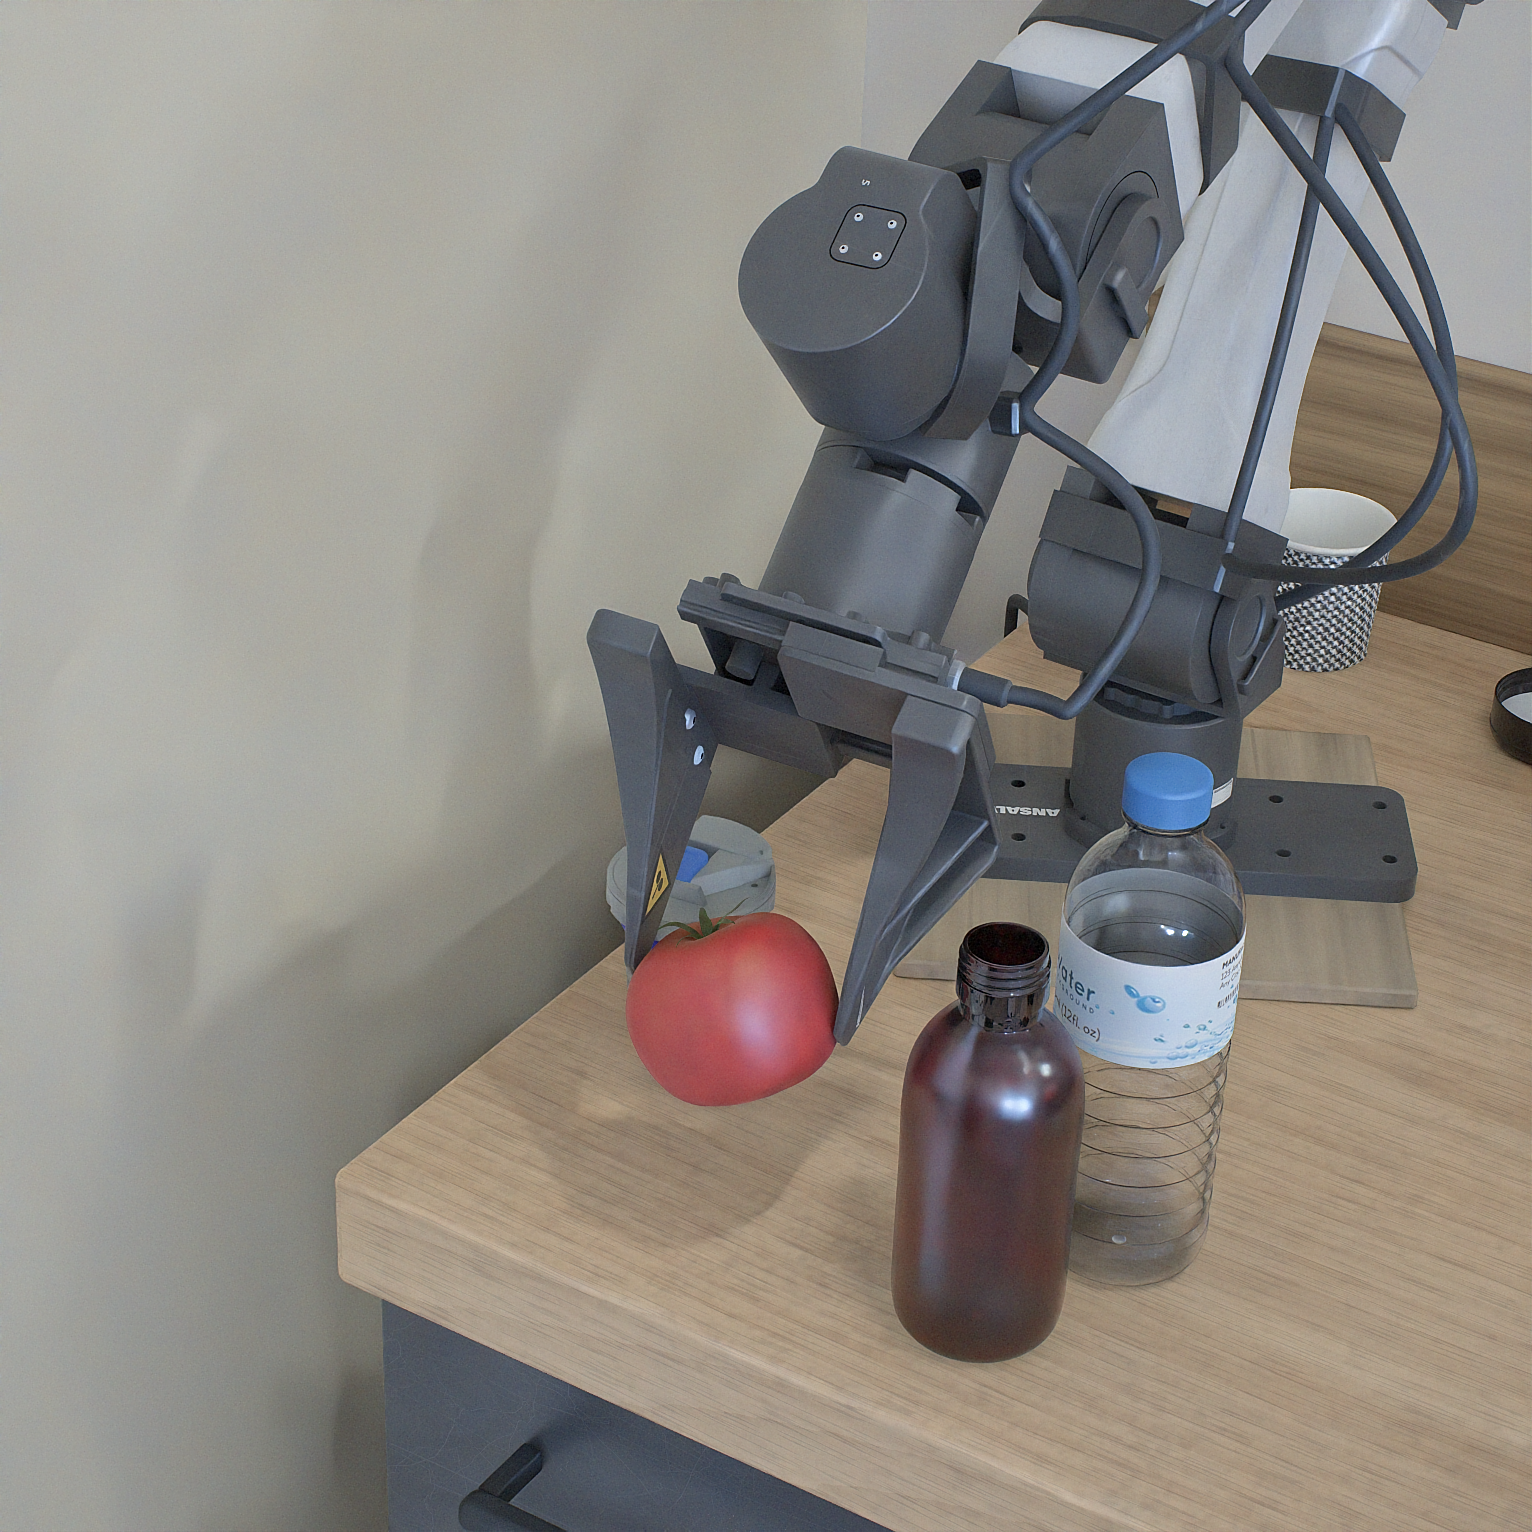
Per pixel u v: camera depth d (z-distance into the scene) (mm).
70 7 1070
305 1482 1471
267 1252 1389
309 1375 1447
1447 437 1151
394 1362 1164
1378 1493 989
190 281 1162
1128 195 1023
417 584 1339
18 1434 1275
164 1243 1322
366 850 1364
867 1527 1069
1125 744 1238
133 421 1157
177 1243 1330
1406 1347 1047
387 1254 1106
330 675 1305
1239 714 1218
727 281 1480
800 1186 1107
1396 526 1174
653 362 1446
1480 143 1385
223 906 1289
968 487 1001
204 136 1145
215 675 1241
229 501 1217
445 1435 1166
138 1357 1330
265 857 1303
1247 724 1389
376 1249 1108
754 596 960
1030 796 1296
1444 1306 1065
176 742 1232
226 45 1141
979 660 1430
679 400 1474
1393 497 1454
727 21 1416
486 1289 1086
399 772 1368
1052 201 1012
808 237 955
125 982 1249
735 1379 1040
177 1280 1337
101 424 1143
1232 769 1257
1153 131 1024
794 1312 1051
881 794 1330
